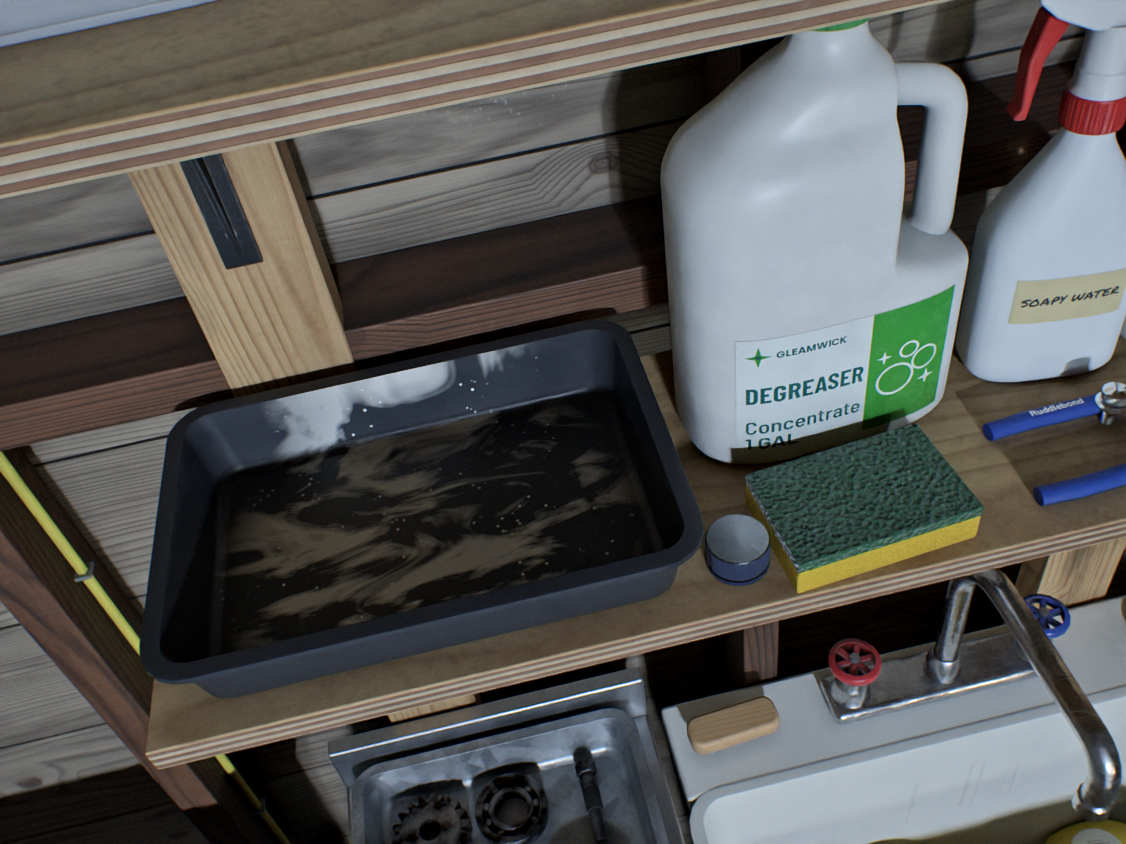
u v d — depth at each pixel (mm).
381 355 719
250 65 349
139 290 746
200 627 611
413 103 345
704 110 560
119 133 333
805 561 575
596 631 592
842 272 567
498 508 666
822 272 563
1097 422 659
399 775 1019
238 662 541
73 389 691
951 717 1053
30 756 1102
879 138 527
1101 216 605
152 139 336
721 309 579
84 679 892
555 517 655
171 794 1042
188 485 661
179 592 600
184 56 361
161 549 607
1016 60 758
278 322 682
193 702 592
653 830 938
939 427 673
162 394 705
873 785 1066
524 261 733
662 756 1375
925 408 671
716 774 1041
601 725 1030
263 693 590
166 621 573
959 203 839
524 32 340
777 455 660
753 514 635
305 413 704
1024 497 623
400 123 698
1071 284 632
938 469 611
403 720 1034
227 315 671
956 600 973
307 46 354
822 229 543
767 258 551
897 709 1055
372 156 711
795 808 1066
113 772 1152
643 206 765
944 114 565
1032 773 1116
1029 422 654
